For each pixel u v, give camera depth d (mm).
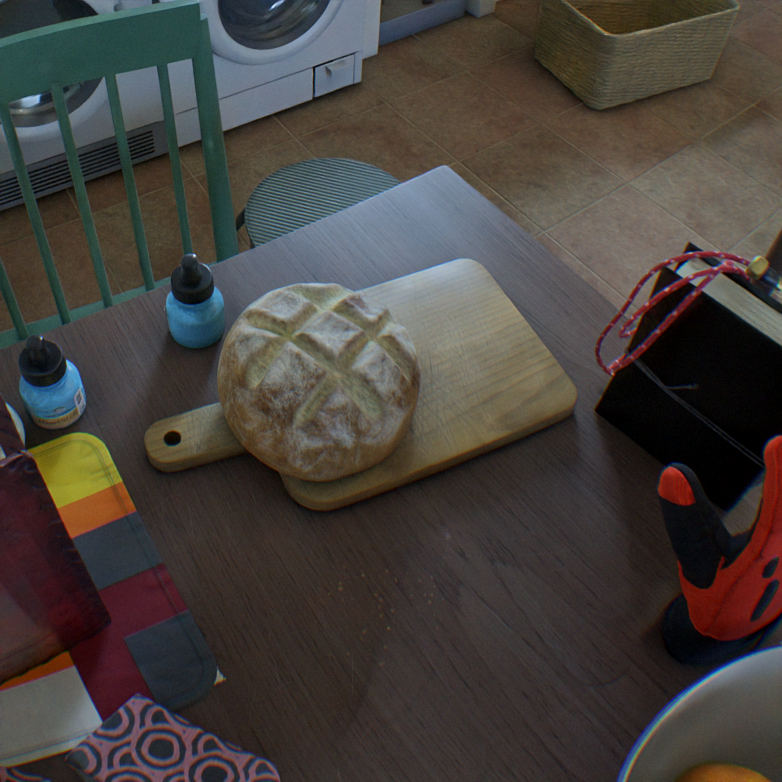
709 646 354
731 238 1630
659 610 414
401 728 378
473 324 636
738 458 449
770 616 341
